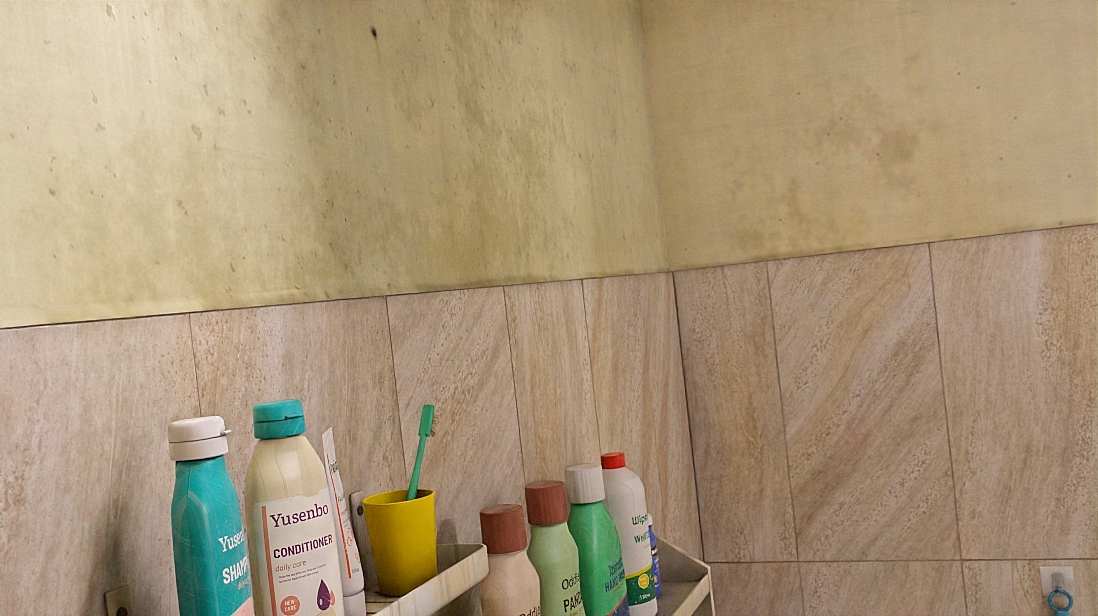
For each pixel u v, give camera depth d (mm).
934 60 2003
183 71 875
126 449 765
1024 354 1966
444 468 1204
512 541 1132
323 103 1063
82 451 727
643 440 1902
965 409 2008
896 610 2073
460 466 1241
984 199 1985
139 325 788
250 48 961
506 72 1505
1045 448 1962
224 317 878
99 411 745
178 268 848
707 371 2181
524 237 1508
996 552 2002
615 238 1895
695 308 2183
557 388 1545
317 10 1070
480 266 1366
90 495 730
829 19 2067
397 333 1136
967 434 2009
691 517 2149
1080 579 1953
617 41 2021
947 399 2018
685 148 2183
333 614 824
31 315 708
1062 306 1939
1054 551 1966
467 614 1222
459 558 1030
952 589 2034
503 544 1130
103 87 791
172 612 791
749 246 2146
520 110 1540
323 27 1077
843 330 2080
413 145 1229
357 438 1045
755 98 2127
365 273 1106
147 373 791
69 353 725
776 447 2139
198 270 869
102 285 772
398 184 1188
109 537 742
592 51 1875
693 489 2184
